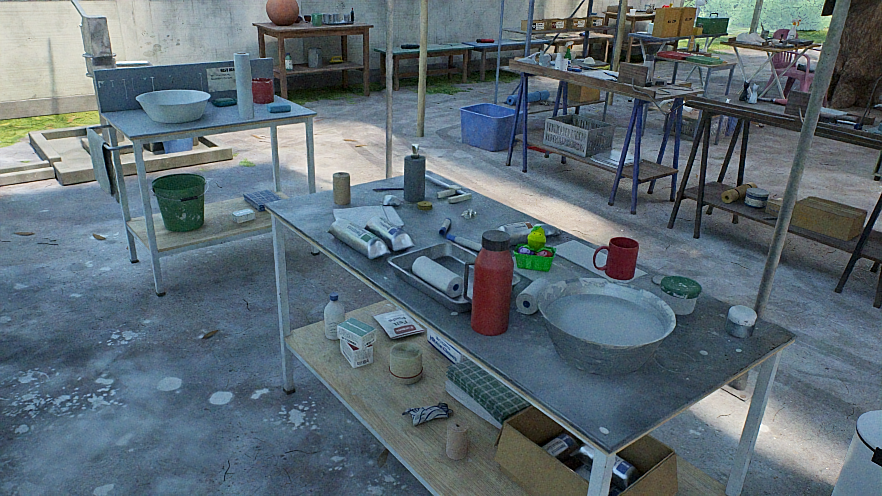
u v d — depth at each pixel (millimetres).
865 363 2961
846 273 3506
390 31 4095
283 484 2182
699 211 4101
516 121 5190
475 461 1936
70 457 2259
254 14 7105
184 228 3371
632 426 1299
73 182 4616
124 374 2686
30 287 3300
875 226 4472
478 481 1865
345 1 7687
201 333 2979
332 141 5843
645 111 6278
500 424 2048
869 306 3446
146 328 3000
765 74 9903
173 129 3030
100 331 2965
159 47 6646
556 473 1706
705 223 4408
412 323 2572
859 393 2756
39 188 4538
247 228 3450
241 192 4613
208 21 6844
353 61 8020
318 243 2025
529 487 1768
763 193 3981
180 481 2178
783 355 2994
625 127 6689
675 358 1521
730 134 6503
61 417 2440
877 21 7642
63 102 6296
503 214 2288
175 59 6778
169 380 2661
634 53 11199
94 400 2524
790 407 2652
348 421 2466
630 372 1464
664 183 5131
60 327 2982
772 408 2642
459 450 1925
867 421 1991
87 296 3240
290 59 7006
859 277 3752
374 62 8202
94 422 2421
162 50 6673
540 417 1950
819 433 2515
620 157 4475
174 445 2328
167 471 2216
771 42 6970
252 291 3344
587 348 1394
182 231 3377
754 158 5845
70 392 2571
